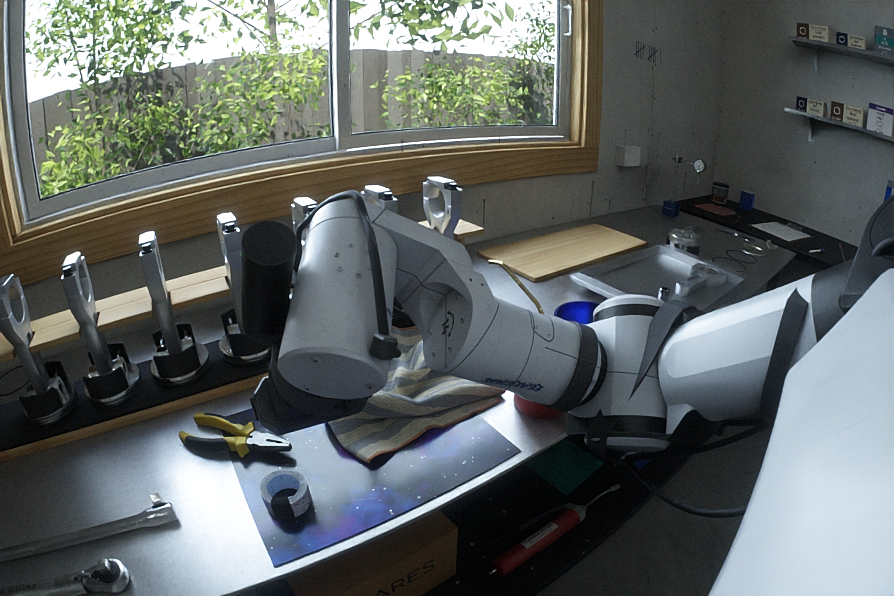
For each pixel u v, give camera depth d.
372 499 0.483
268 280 0.251
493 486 1.337
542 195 1.398
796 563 0.051
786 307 0.224
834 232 1.589
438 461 0.543
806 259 1.354
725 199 1.968
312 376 0.250
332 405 0.337
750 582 0.057
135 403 0.581
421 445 0.569
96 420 0.531
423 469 0.530
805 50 1.417
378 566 0.833
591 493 1.284
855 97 1.281
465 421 0.613
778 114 1.682
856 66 1.215
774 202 1.856
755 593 0.053
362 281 0.257
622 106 1.478
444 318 0.327
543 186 1.386
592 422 0.343
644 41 1.429
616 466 1.381
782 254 1.297
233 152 0.897
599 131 1.422
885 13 0.966
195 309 0.904
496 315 0.306
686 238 1.200
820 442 0.077
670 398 0.317
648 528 1.347
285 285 0.267
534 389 0.331
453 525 0.942
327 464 0.532
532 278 1.046
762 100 1.732
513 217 1.360
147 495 0.445
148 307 0.589
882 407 0.062
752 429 0.282
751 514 0.079
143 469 0.483
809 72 1.447
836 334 0.114
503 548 1.117
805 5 1.307
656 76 1.543
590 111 1.362
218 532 0.416
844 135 1.401
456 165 1.148
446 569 0.995
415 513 0.469
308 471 0.518
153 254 0.542
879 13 0.993
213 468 0.507
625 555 1.256
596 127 1.407
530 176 1.313
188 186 0.810
